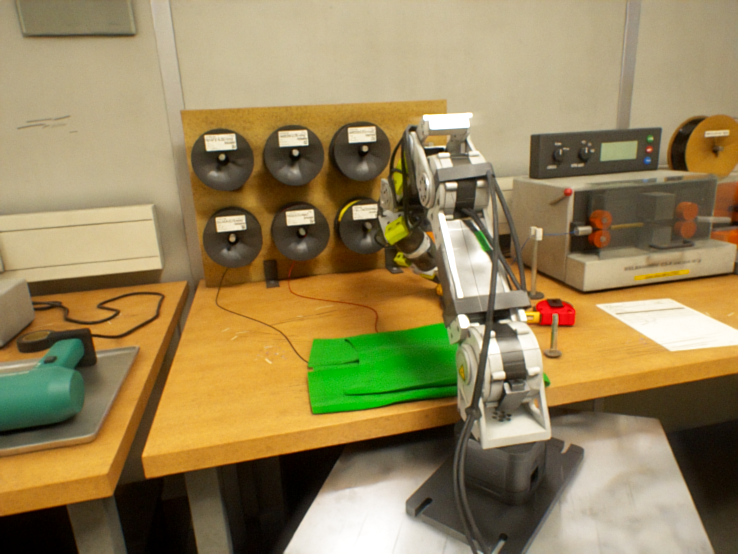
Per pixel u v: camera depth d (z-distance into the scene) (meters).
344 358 0.769
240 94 1.190
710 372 0.723
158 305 1.060
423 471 0.608
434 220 0.634
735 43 1.446
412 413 0.629
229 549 0.685
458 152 0.688
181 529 1.263
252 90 1.194
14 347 0.893
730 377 1.787
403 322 0.913
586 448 0.634
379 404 0.635
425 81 1.278
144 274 1.249
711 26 1.415
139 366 0.791
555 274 1.086
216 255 1.100
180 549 1.202
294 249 1.135
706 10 1.399
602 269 0.993
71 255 1.151
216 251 1.098
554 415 0.709
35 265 1.140
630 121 1.436
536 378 0.521
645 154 1.192
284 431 0.598
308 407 0.647
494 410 0.572
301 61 1.201
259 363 0.779
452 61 1.280
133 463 1.372
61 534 1.172
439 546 0.498
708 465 1.764
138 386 0.726
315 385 0.692
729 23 1.425
